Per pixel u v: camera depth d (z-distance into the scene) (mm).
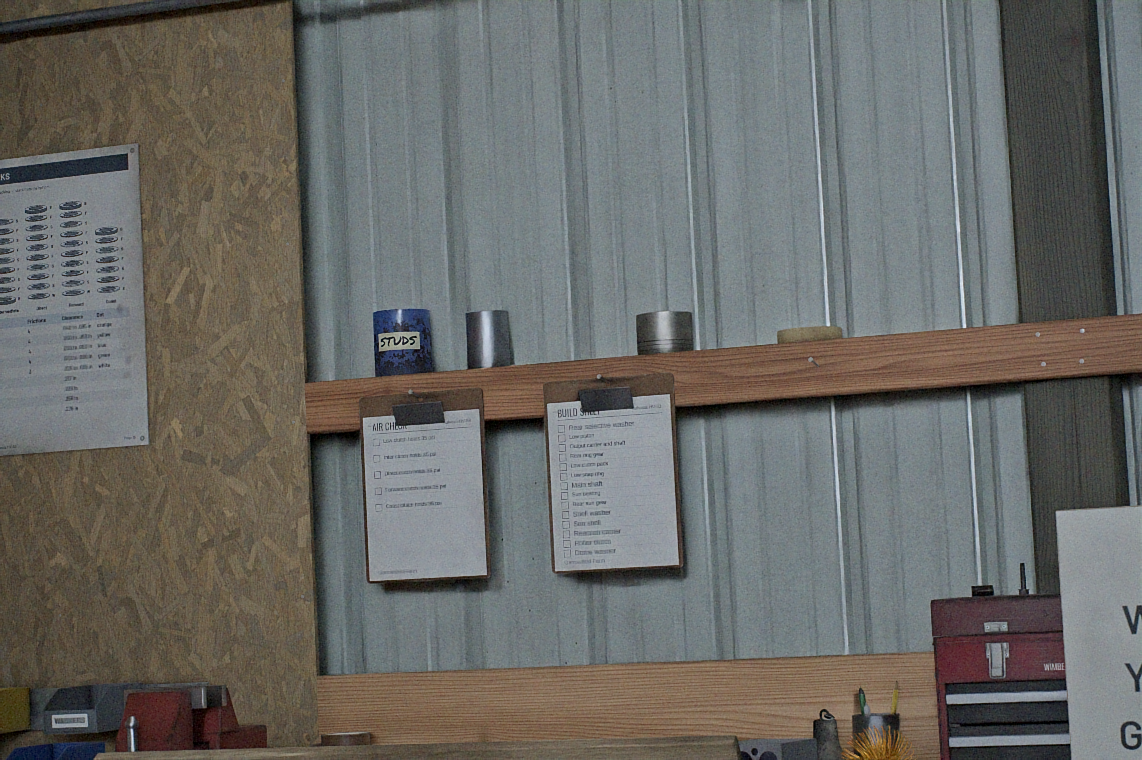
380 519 4483
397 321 4522
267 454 4577
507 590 4551
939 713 3867
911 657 4147
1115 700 1358
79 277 4729
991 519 4273
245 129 4631
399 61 4684
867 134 4368
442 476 4447
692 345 4382
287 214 4591
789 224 4410
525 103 4594
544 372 4400
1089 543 1368
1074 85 4148
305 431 4553
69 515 4712
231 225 4630
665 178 4491
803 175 4403
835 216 4398
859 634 4340
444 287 4629
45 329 4748
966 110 4329
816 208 4391
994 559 4268
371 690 4479
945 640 3870
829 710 4190
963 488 4274
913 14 4355
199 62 4672
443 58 4670
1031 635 3825
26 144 4791
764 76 4438
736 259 4436
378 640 4631
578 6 4568
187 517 4626
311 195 4731
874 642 4311
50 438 4731
